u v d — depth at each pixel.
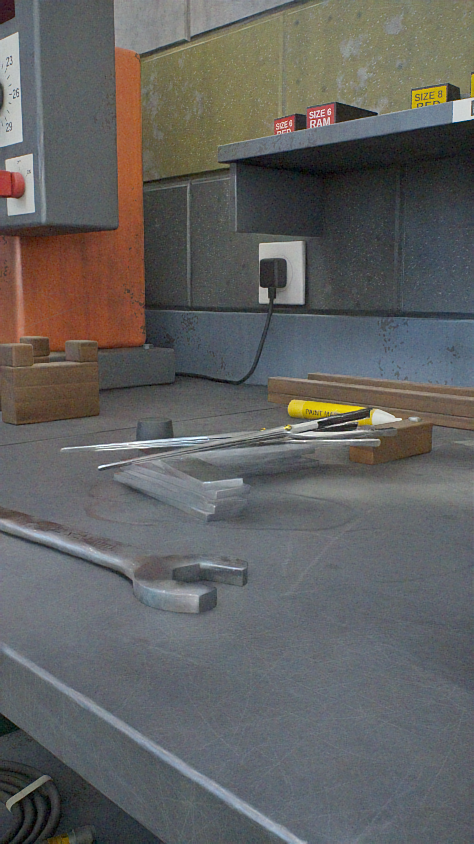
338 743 0.247
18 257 1.052
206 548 0.432
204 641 0.318
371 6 0.992
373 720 0.260
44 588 0.374
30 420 0.827
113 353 1.108
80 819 1.275
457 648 0.312
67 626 0.332
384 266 1.019
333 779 0.229
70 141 0.883
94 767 0.271
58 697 0.284
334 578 0.387
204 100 1.226
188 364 1.271
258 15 1.132
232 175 0.968
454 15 0.914
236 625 0.333
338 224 1.065
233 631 0.327
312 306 1.113
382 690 0.279
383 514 0.497
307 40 1.070
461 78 0.915
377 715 0.263
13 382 0.811
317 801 0.219
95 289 1.134
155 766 0.245
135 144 1.151
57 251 1.088
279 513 0.499
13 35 0.873
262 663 0.299
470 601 0.359
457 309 0.950
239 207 0.974
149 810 0.250
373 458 0.632
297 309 1.136
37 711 0.297
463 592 0.369
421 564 0.407
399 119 0.780
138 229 1.171
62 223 0.888
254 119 1.154
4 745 1.482
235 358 1.191
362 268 1.044
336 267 1.075
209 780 0.229
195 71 1.234
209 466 0.514
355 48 1.016
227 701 0.272
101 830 1.249
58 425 0.821
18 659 0.305
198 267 1.276
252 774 0.231
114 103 0.914
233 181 0.968
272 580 0.384
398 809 0.215
